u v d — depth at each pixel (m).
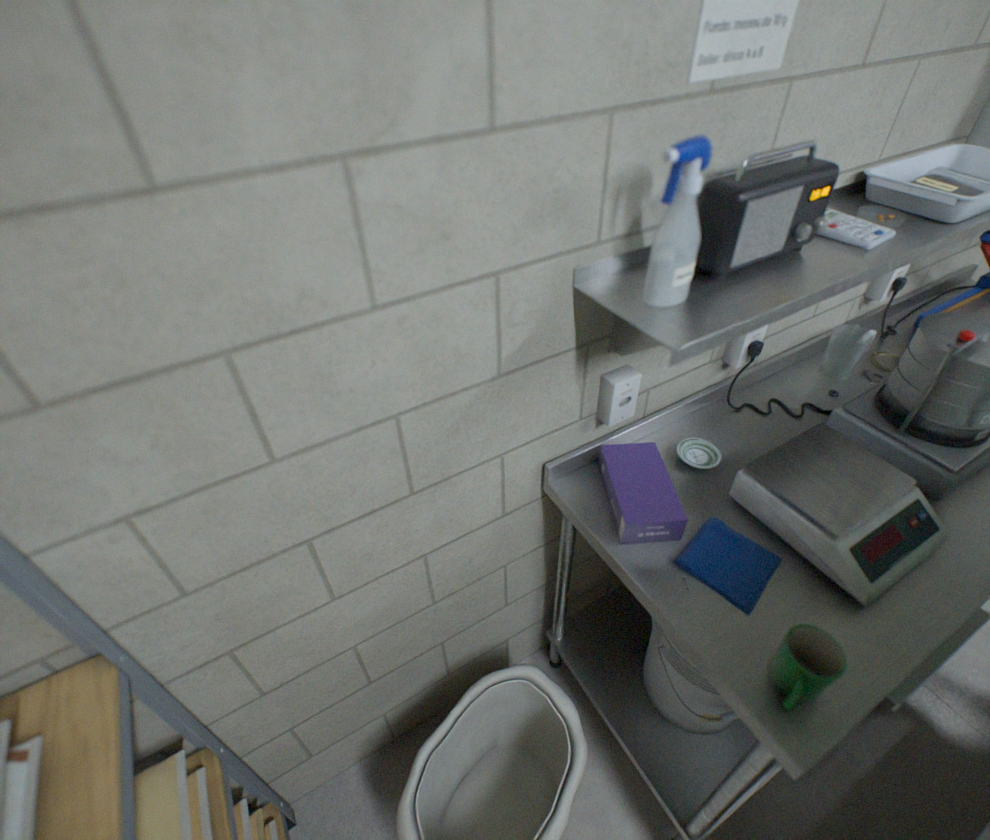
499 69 0.637
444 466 0.993
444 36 0.586
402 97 0.599
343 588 1.042
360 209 0.645
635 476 1.081
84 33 0.445
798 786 1.447
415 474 0.964
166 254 0.566
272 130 0.553
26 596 0.686
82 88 0.463
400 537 1.045
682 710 1.314
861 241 0.969
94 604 0.767
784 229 0.882
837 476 1.015
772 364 1.402
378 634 1.201
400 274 0.723
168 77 0.488
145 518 0.731
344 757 1.461
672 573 0.982
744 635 0.888
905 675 0.832
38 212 0.494
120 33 0.456
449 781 1.422
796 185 0.838
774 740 0.770
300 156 0.580
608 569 1.681
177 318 0.608
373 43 0.556
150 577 0.791
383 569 1.075
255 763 1.239
